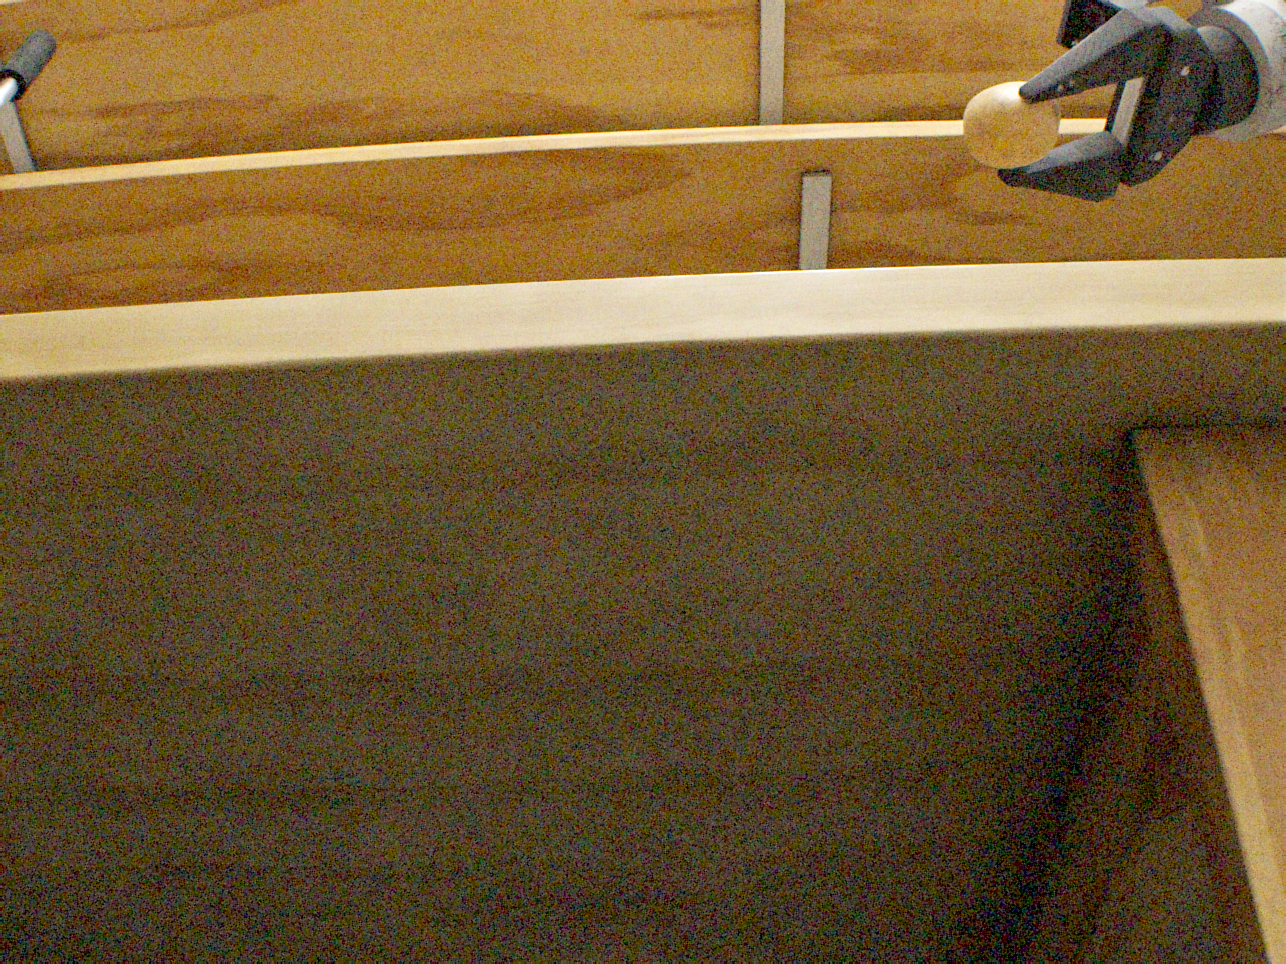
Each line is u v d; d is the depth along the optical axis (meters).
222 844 0.855
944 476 0.652
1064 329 0.596
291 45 1.546
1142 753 0.679
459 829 0.844
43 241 1.274
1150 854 0.704
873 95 1.602
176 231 1.272
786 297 0.612
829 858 0.874
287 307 0.621
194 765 0.798
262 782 0.809
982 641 0.734
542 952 0.950
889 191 1.258
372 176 1.239
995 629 0.727
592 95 1.599
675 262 1.308
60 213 1.254
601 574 0.693
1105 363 0.608
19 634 0.719
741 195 1.260
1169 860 0.709
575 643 0.728
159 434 0.626
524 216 1.272
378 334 0.609
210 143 1.628
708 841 0.857
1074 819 0.798
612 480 0.650
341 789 0.814
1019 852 0.877
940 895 0.910
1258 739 0.538
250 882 0.885
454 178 1.243
